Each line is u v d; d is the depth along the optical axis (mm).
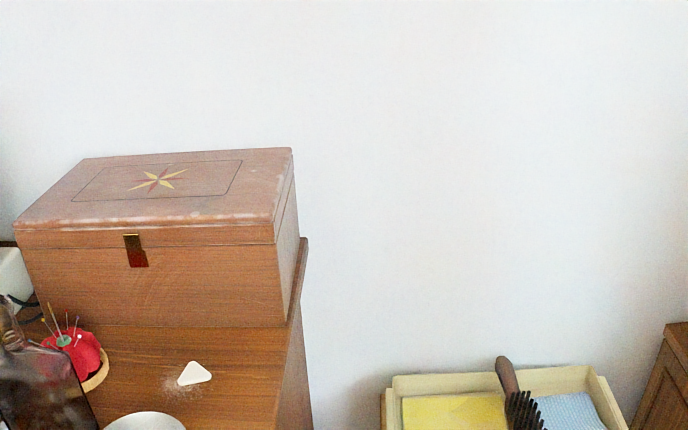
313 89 703
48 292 585
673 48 642
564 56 662
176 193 586
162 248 551
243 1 654
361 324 871
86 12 664
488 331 868
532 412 715
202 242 546
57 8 661
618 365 895
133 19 668
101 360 548
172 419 456
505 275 817
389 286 835
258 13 661
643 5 621
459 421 795
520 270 812
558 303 837
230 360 547
